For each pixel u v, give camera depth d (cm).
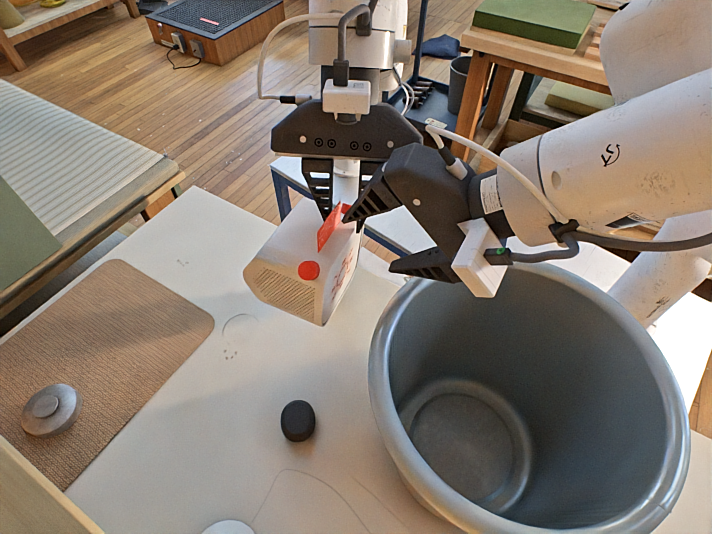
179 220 86.7
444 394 64.1
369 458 58.9
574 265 90.0
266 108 261.7
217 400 63.8
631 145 22.4
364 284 77.0
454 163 29.9
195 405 63.3
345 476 57.5
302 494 56.1
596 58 133.7
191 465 58.2
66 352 68.1
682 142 20.9
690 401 72.1
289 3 358.9
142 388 64.5
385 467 58.2
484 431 60.6
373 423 61.8
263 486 56.7
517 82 281.9
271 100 267.2
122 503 55.3
